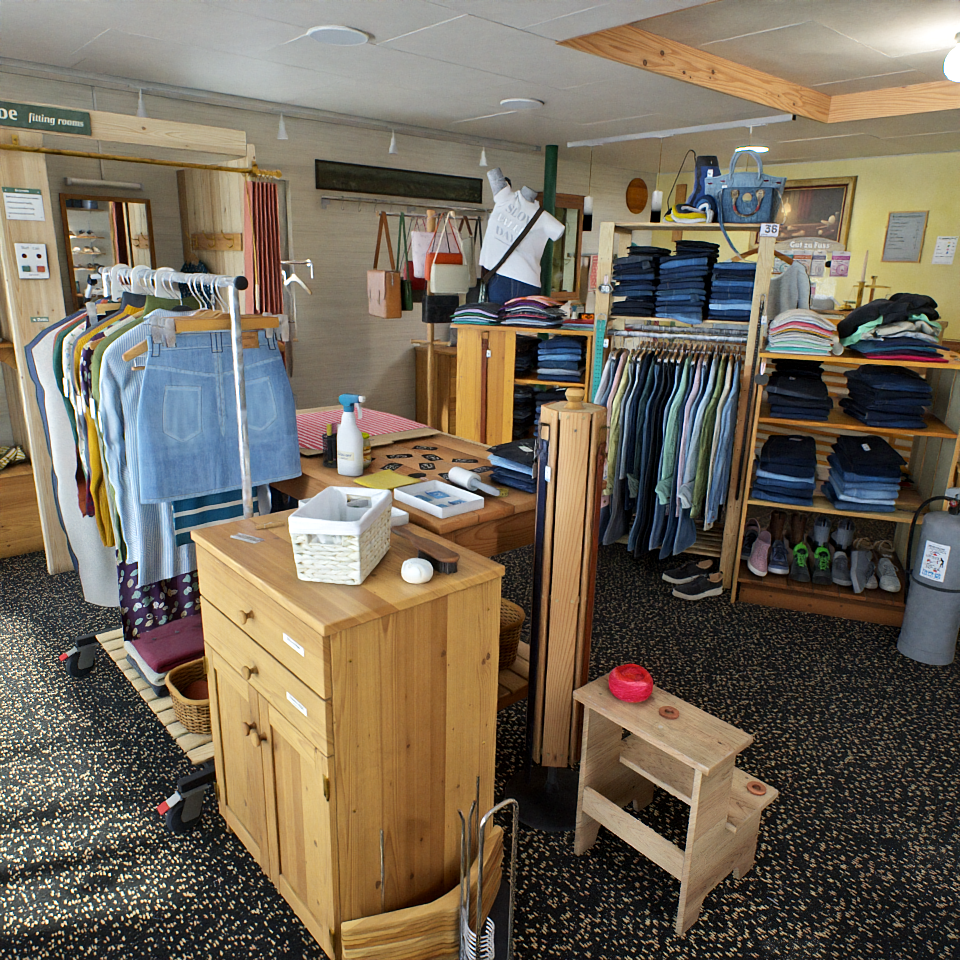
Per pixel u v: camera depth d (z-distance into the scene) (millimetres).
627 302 3593
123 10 2908
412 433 2843
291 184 5168
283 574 1602
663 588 3751
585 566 1974
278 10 2861
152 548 2226
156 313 2073
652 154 6365
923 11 3135
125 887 1908
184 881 1931
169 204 4679
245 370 2050
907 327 3078
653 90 4019
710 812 1758
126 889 1902
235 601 1706
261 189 3889
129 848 2032
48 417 2448
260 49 3414
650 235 7852
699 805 1709
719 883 1968
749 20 3312
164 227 4690
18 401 4081
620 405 3630
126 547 2222
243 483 1976
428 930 1583
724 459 3531
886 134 5139
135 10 2904
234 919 1824
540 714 2108
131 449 2107
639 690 1858
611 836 2120
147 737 2498
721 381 3448
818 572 3523
